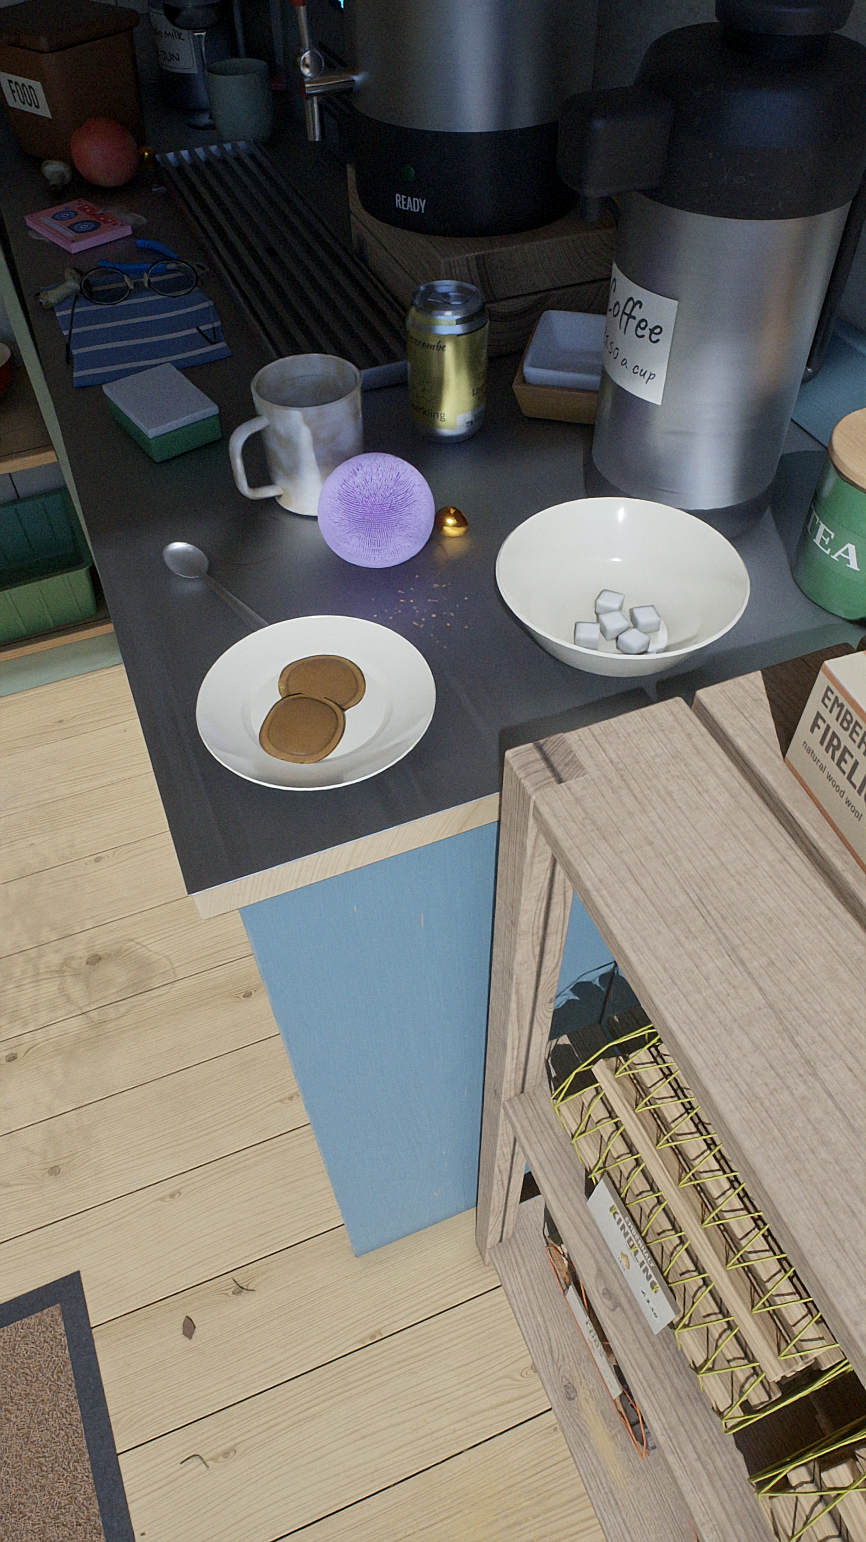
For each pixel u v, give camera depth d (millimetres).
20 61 1179
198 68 1364
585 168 531
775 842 451
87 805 1717
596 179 534
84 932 1550
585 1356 1071
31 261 1076
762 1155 360
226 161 1216
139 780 1751
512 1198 1017
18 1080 1393
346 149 912
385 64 767
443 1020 798
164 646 662
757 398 632
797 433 817
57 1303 1200
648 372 634
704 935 420
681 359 615
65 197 1199
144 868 1628
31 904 1586
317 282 1013
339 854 560
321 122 818
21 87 1212
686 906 430
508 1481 1078
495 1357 1158
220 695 612
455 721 612
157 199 1186
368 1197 1067
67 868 1631
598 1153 687
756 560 709
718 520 701
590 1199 707
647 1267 642
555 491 769
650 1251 644
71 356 930
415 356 760
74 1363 1157
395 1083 857
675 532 655
